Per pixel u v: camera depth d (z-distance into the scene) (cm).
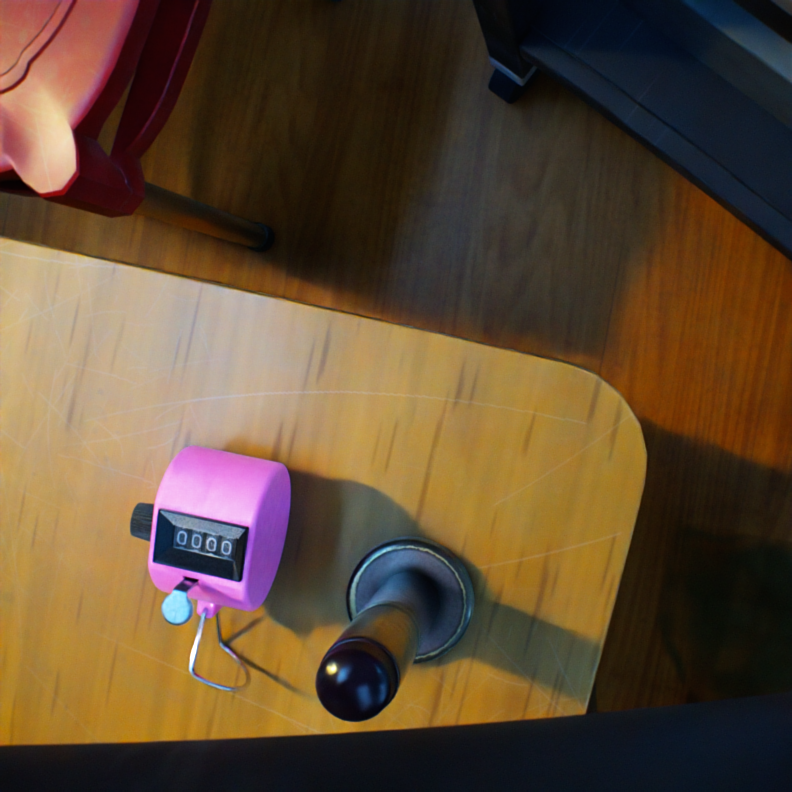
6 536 37.6
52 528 37.3
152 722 37.1
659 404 107.4
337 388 35.8
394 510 35.7
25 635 37.6
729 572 106.8
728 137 84.3
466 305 109.6
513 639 35.3
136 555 36.9
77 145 65.7
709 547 107.1
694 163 85.9
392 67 109.8
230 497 32.2
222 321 36.2
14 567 37.6
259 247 109.6
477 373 35.1
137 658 37.1
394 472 35.6
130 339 36.7
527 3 81.1
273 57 111.4
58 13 65.5
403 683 35.8
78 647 37.4
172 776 5.4
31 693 37.7
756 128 84.0
